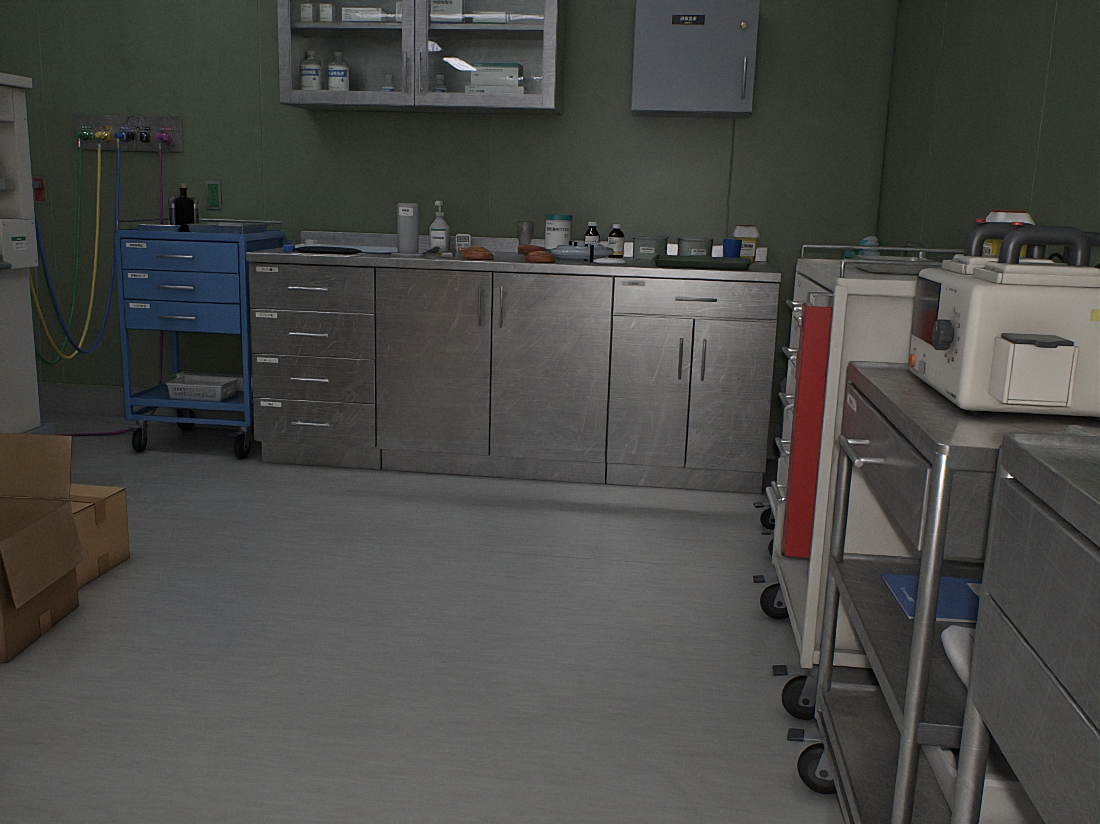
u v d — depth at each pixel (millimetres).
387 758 1982
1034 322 1349
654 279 3634
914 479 1266
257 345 3879
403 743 2037
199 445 4281
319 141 4275
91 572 2804
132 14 4263
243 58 4243
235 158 4336
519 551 3138
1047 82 2284
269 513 3428
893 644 1500
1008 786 1422
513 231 4249
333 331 3829
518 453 3836
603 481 3889
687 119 4066
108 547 2877
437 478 3898
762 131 4039
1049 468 780
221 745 2011
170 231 4016
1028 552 805
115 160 4406
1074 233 1378
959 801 958
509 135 4169
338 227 4341
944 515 1195
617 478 3879
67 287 4558
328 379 3871
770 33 3959
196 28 4241
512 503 3615
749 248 3985
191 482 3754
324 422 3910
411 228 3764
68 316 4587
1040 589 777
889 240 3815
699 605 2765
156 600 2694
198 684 2251
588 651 2469
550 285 3687
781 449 2285
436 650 2450
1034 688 778
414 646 2468
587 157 4147
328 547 3124
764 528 3423
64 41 4325
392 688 2259
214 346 4527
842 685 1900
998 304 1350
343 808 1819
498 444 3839
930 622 1224
